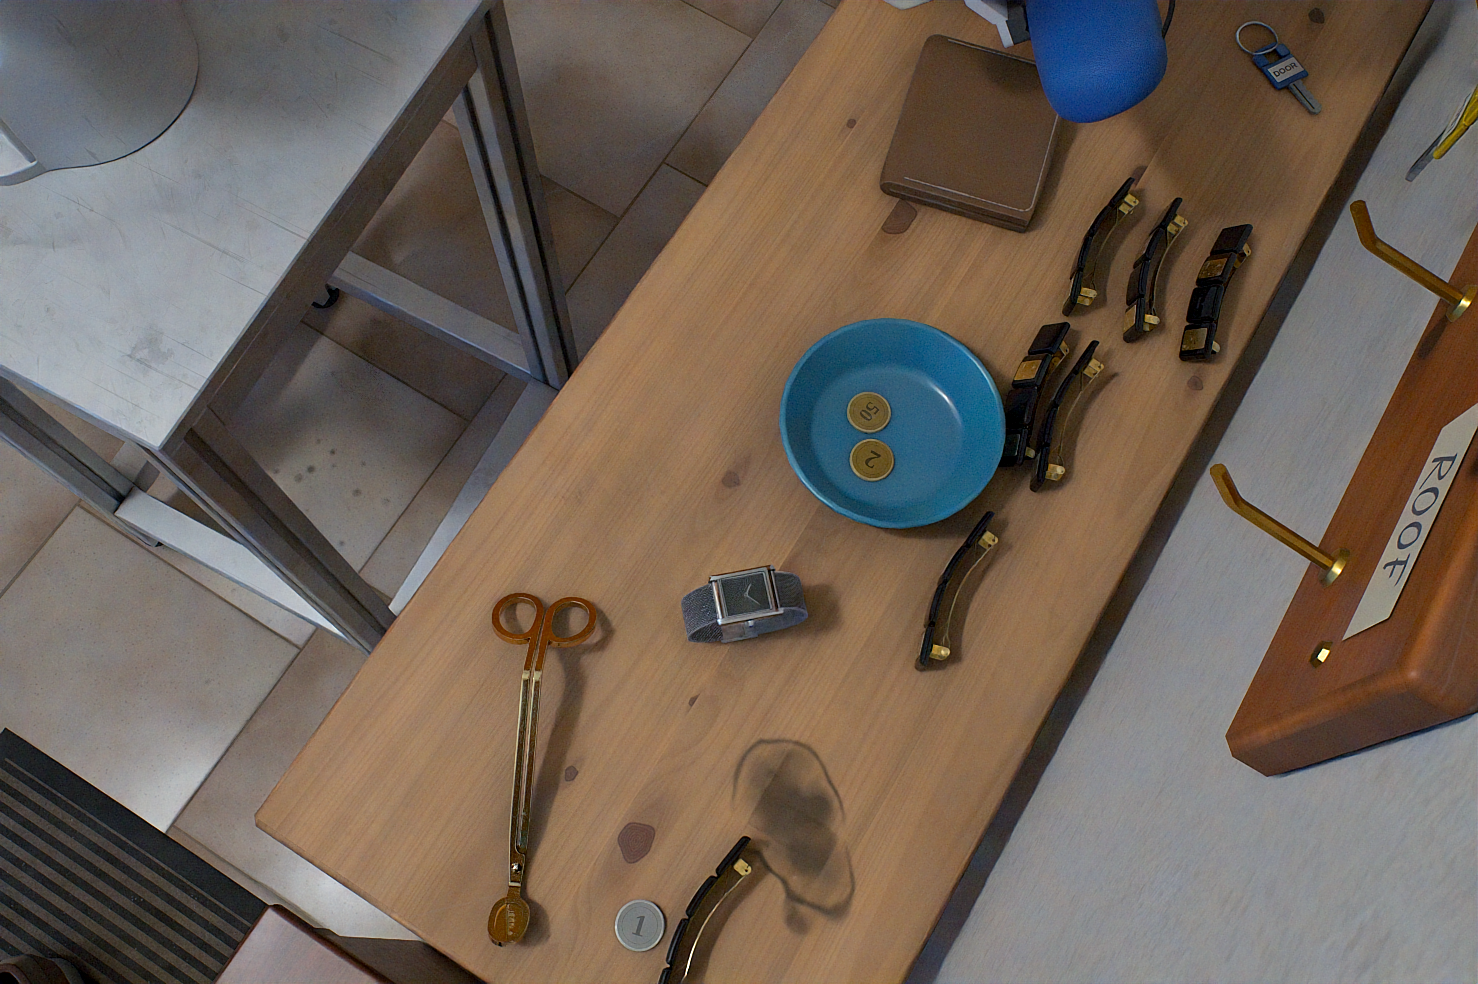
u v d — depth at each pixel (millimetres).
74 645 1505
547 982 648
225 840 1439
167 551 1543
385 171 880
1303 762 326
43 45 759
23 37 749
